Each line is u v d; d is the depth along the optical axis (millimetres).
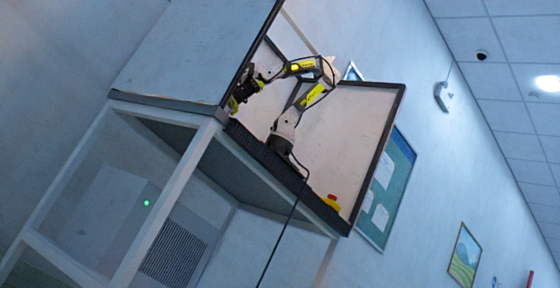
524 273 6271
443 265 4368
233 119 1443
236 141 1455
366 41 3533
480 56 4332
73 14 1963
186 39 1768
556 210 6110
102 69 2047
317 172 2184
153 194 1513
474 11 4031
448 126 4500
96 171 1995
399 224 3788
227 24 1686
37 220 1540
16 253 1476
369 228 3465
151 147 2202
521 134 5106
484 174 5154
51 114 1871
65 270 1288
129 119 1828
